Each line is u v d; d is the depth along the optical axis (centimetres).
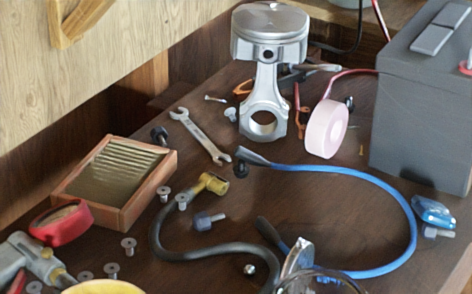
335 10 134.4
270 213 95.0
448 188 97.7
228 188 98.8
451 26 98.4
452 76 90.1
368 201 97.0
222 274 86.7
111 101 123.7
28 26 90.5
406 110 95.5
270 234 90.3
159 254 88.0
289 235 91.9
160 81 118.4
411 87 93.6
